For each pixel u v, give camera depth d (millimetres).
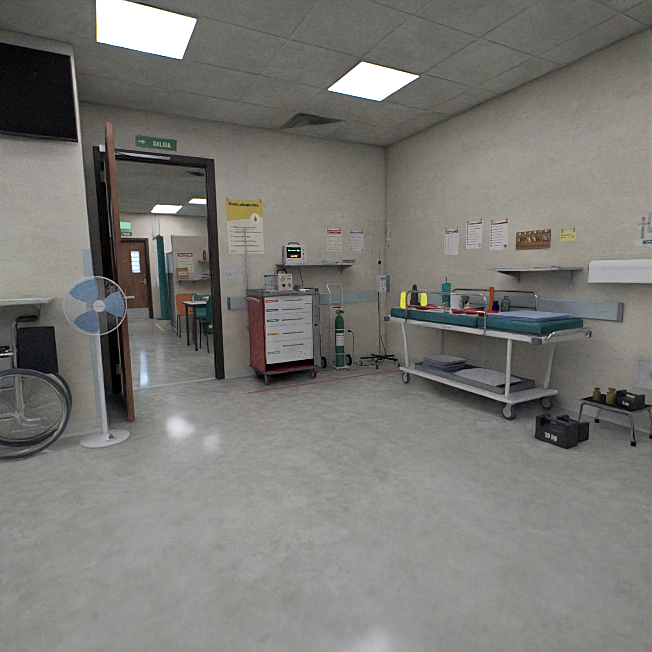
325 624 1454
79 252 3124
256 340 4654
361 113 4374
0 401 2990
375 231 5628
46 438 3074
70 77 2927
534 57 3280
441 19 2767
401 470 2557
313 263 4912
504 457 2709
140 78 3519
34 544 1918
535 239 3742
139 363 5775
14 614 1524
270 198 4904
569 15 2752
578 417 3164
